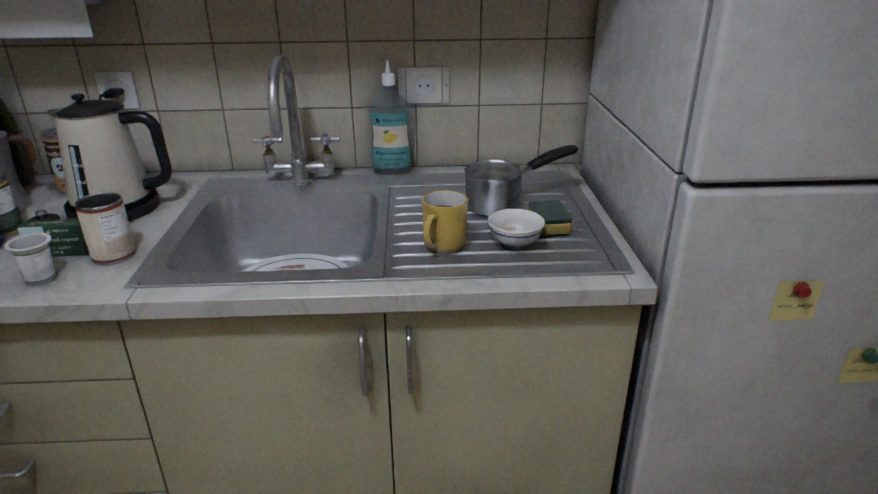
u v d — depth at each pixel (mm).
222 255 1387
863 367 1118
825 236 990
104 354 1081
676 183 1004
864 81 878
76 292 1034
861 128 910
